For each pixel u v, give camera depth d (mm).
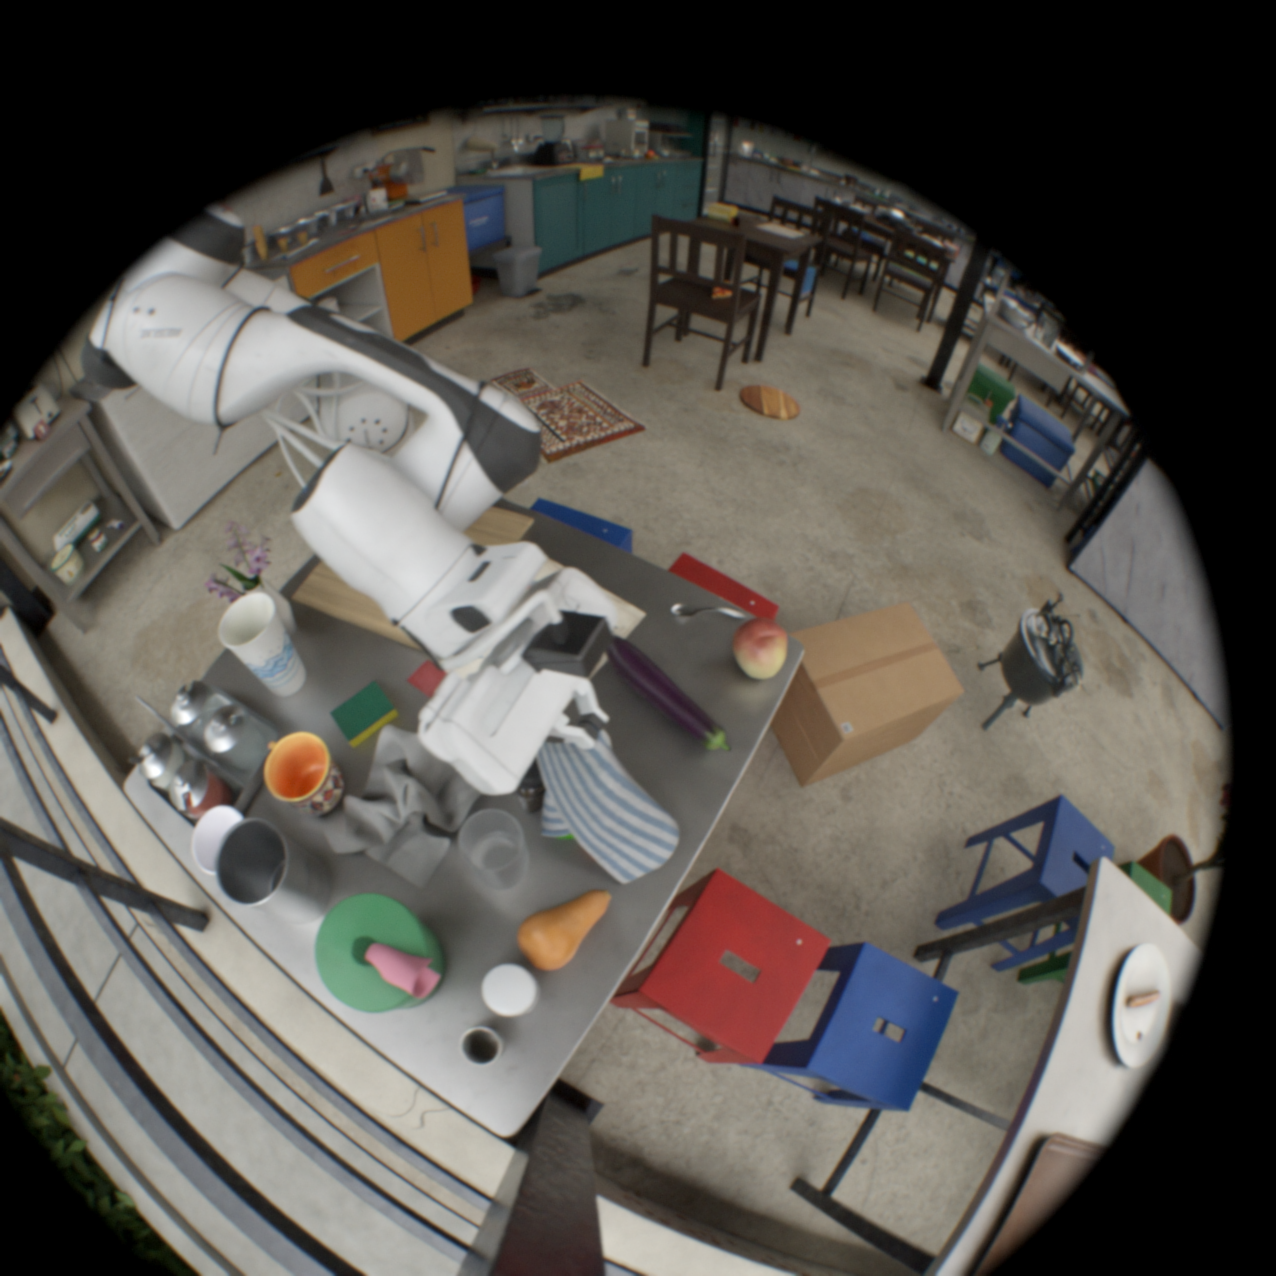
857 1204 1083
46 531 1732
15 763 827
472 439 403
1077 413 2927
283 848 695
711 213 1992
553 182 2296
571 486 2039
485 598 375
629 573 908
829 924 1412
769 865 1480
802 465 2136
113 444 1586
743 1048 895
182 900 1208
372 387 534
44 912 1371
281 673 770
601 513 1978
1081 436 2719
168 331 273
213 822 680
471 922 696
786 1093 1237
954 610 1843
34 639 1786
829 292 3211
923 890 1437
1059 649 1328
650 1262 896
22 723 1672
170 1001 672
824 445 2212
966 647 1776
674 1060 1285
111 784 1330
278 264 1578
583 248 3003
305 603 881
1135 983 599
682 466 2098
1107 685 1738
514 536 927
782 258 1889
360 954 550
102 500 1933
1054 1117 535
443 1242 557
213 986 905
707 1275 873
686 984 944
